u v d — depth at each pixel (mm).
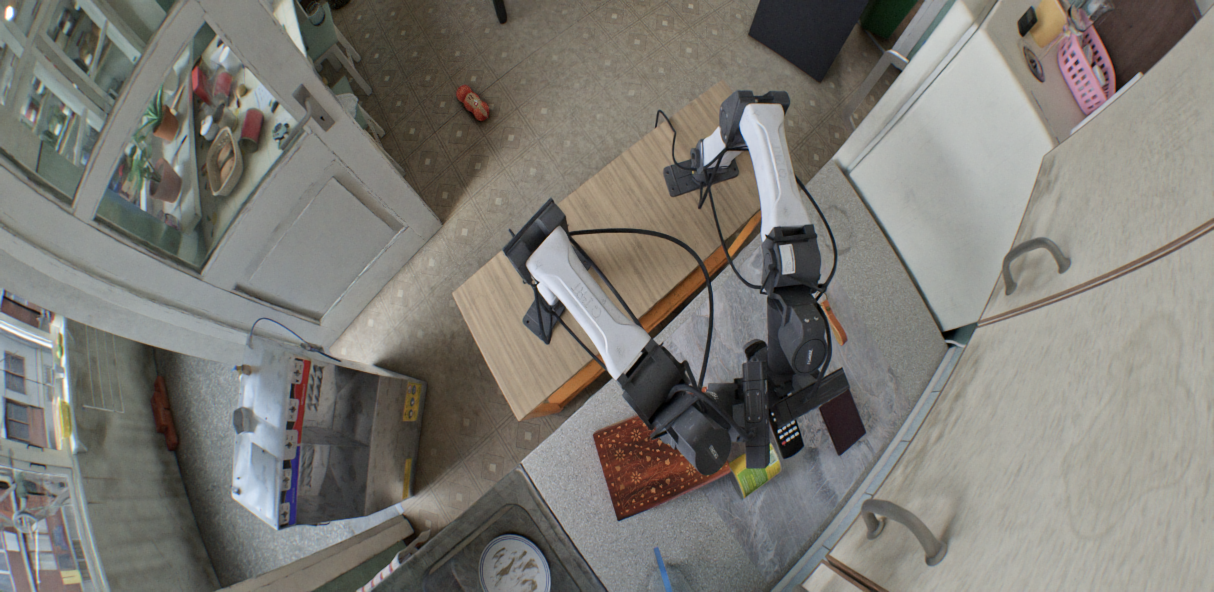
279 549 1518
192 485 1521
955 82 633
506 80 2067
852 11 1632
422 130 2002
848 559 334
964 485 267
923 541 244
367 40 2134
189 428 1597
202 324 1004
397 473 1487
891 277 1012
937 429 362
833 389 577
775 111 628
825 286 576
